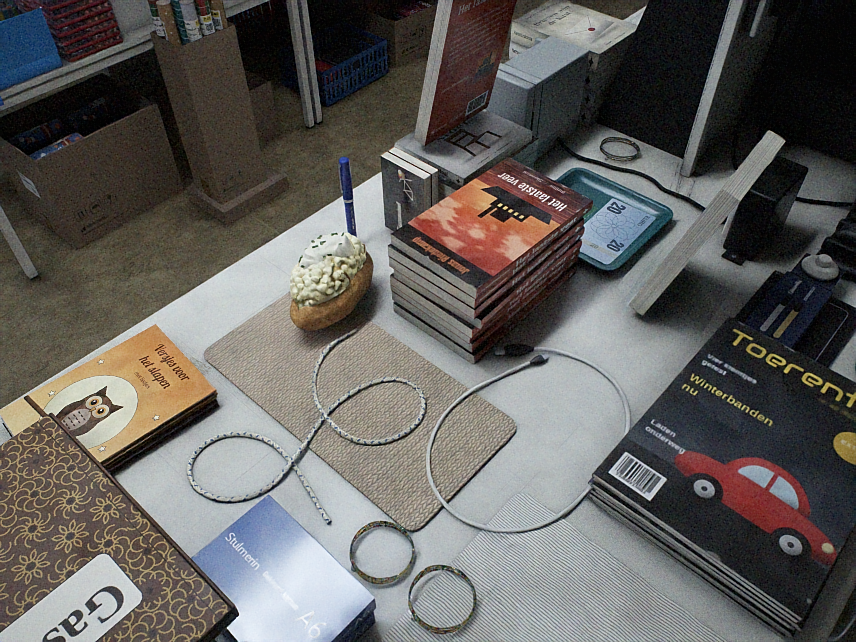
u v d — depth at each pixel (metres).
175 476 0.770
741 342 0.826
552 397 0.837
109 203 2.591
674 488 0.699
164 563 0.524
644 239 0.998
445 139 1.005
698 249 0.797
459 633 0.654
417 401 0.830
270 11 3.598
